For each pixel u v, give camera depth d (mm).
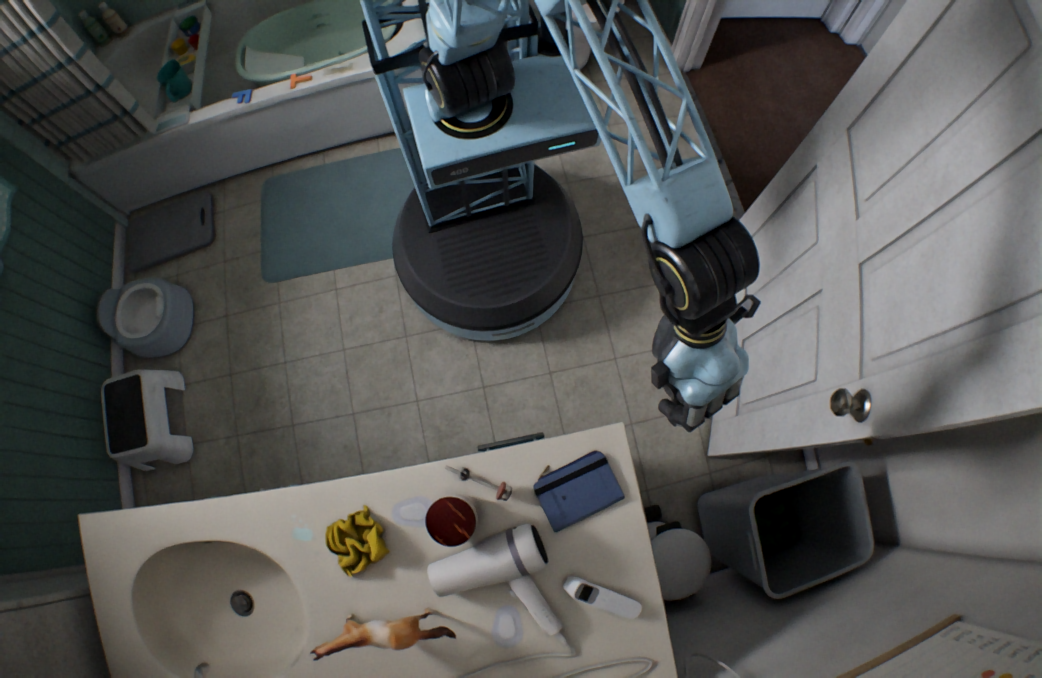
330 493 969
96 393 1681
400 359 1887
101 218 1857
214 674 925
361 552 930
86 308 1701
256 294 1957
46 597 813
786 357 1296
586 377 1862
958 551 996
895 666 659
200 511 959
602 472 962
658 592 915
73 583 1030
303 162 2093
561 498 952
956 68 652
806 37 2248
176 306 1834
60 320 1536
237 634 1024
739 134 2095
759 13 2235
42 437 1338
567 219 1674
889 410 806
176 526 950
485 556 867
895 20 828
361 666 886
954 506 1016
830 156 1147
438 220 1645
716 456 1738
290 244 1997
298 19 1951
